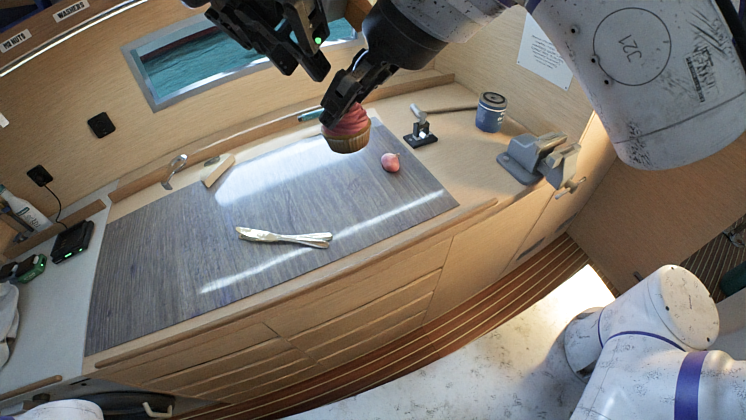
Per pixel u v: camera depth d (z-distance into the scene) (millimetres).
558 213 1114
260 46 216
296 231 619
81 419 256
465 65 993
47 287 520
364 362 1206
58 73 501
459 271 910
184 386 675
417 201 655
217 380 719
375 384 1132
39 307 475
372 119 901
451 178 703
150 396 649
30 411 208
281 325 602
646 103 101
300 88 999
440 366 514
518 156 699
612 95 118
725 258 1220
